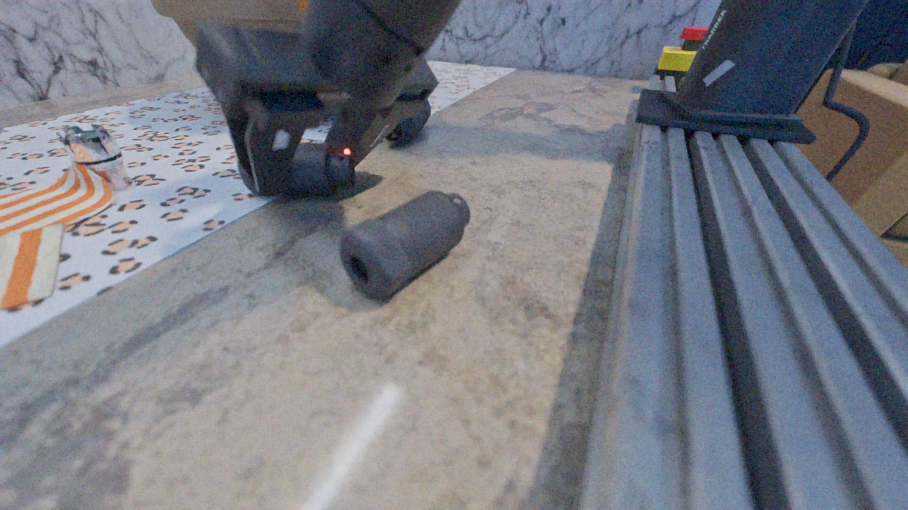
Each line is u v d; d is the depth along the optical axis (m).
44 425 0.120
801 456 0.085
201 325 0.157
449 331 0.155
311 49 0.158
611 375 0.123
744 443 0.105
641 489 0.079
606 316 0.163
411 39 0.147
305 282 0.180
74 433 0.118
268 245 0.206
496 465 0.112
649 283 0.134
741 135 0.272
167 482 0.107
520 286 0.179
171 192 0.255
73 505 0.102
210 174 0.280
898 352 0.109
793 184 0.205
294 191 0.244
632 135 0.369
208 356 0.144
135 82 0.539
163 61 0.562
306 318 0.161
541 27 0.629
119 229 0.216
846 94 1.209
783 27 0.248
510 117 0.417
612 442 0.090
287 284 0.179
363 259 0.151
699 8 0.528
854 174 1.048
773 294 0.138
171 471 0.109
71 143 0.227
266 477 0.108
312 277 0.183
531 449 0.116
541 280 0.183
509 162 0.308
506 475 0.109
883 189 0.970
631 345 0.111
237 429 0.120
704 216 0.195
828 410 0.098
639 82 0.585
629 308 0.125
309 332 0.154
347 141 0.243
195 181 0.270
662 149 0.264
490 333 0.155
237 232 0.216
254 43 0.141
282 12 0.285
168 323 0.157
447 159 0.312
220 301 0.169
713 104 0.289
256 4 0.279
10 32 0.417
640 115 0.294
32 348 0.146
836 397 0.098
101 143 0.235
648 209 0.180
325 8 0.144
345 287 0.177
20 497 0.103
